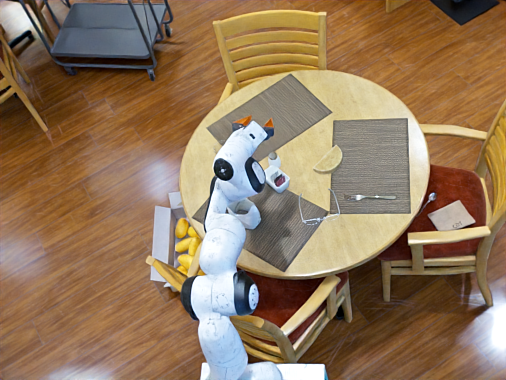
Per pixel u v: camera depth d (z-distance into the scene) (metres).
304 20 2.898
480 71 3.758
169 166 3.792
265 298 2.736
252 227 2.624
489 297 2.979
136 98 4.112
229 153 2.038
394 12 4.110
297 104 2.927
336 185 2.674
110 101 4.137
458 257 2.757
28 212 3.797
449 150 3.522
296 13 2.889
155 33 4.068
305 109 2.904
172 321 3.287
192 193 2.778
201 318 1.890
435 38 3.943
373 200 2.609
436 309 3.085
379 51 3.966
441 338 3.011
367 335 3.078
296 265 2.521
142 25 4.133
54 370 3.260
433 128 2.817
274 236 2.602
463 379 2.901
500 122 2.620
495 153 2.686
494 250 3.186
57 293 3.485
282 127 2.875
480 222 2.761
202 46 4.248
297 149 2.801
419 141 2.716
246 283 1.856
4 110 4.259
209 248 1.872
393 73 3.860
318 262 2.512
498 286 3.091
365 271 3.246
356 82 2.935
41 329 3.391
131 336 3.283
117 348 3.263
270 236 2.605
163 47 4.305
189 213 2.729
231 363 1.897
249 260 2.567
